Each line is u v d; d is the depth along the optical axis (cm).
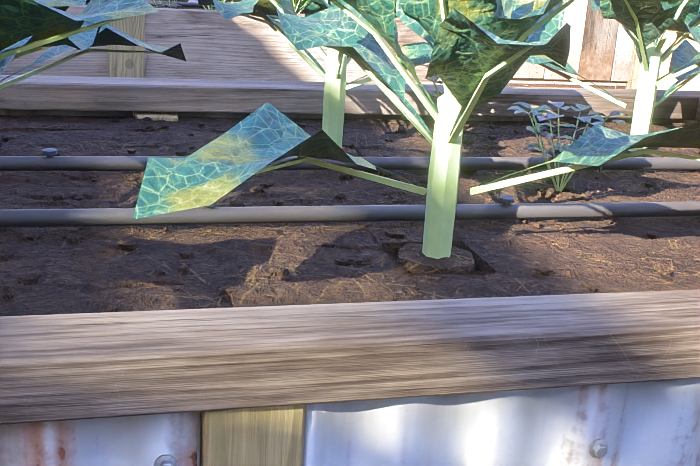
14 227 86.1
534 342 58.3
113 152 115.4
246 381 54.2
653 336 60.4
